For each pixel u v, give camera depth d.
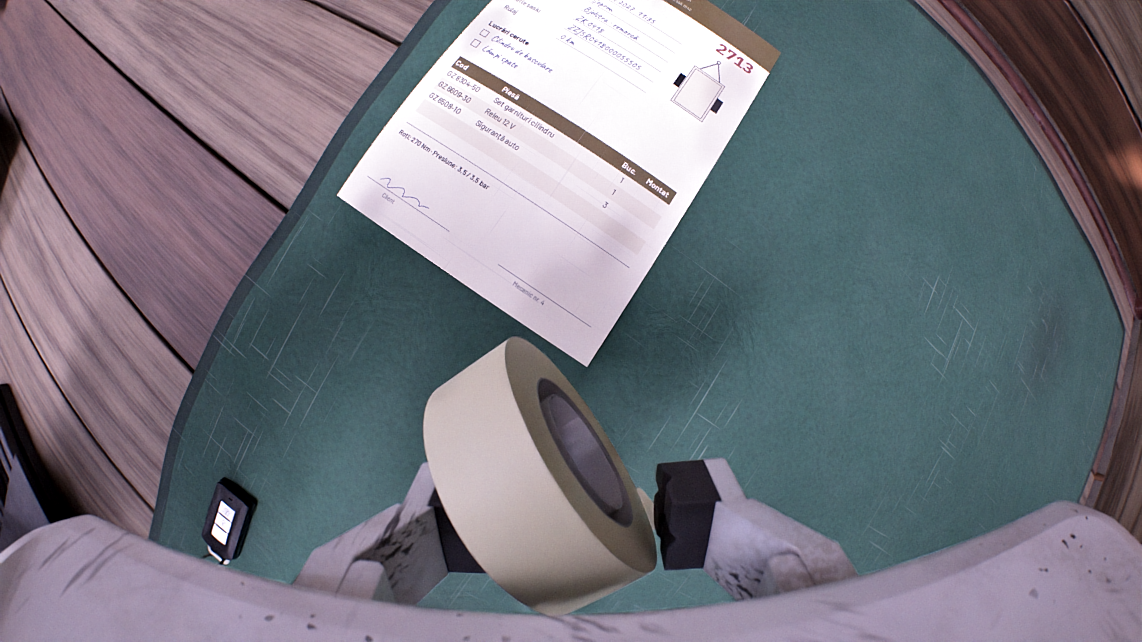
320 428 0.291
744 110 0.318
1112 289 0.374
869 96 0.331
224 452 0.283
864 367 0.324
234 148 0.289
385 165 0.296
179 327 0.283
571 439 0.106
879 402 0.325
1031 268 0.348
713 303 0.315
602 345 0.308
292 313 0.290
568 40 0.308
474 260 0.300
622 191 0.309
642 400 0.309
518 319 0.302
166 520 0.275
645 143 0.311
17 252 0.258
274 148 0.292
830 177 0.325
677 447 0.311
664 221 0.311
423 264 0.299
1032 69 0.316
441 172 0.299
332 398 0.292
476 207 0.301
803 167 0.323
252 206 0.290
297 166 0.294
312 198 0.293
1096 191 0.344
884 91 0.333
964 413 0.335
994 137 0.346
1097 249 0.370
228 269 0.288
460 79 0.301
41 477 0.246
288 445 0.288
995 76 0.353
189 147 0.285
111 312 0.275
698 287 0.314
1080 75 0.258
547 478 0.066
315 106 0.295
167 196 0.283
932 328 0.332
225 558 0.268
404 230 0.297
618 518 0.094
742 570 0.074
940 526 0.332
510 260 0.302
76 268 0.270
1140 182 0.259
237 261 0.289
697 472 0.089
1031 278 0.348
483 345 0.302
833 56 0.329
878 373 0.326
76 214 0.271
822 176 0.324
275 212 0.292
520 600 0.069
